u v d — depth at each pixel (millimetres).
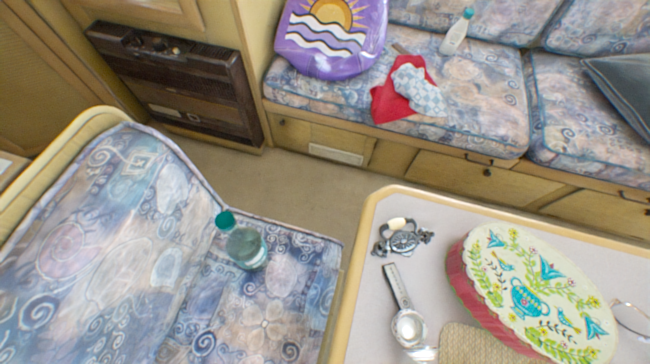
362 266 419
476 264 348
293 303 632
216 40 860
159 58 889
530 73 1044
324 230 1163
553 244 442
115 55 938
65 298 337
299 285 649
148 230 439
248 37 828
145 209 422
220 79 890
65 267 340
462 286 375
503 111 901
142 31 908
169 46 898
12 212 341
